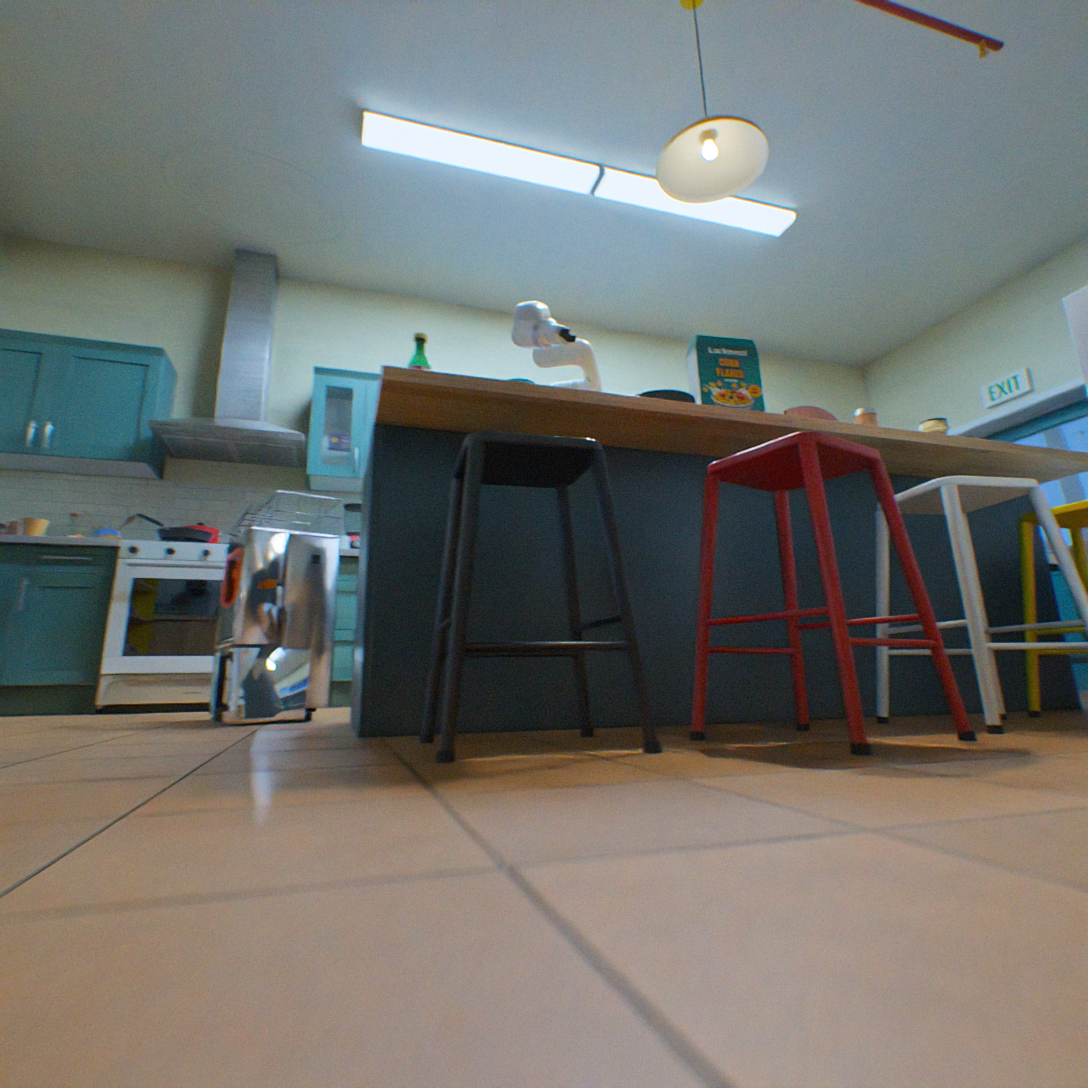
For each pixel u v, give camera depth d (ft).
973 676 6.695
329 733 5.282
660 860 1.451
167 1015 0.803
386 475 5.392
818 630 6.272
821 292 15.246
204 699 9.897
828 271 14.457
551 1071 0.676
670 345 17.104
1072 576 4.882
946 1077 0.655
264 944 1.017
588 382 6.515
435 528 5.400
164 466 12.572
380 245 13.364
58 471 11.957
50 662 9.601
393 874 1.377
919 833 1.660
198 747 4.266
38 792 2.532
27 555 9.840
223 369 12.638
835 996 0.824
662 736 4.535
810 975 0.883
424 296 15.156
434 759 3.403
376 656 5.000
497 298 15.281
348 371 13.033
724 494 6.355
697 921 1.085
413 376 4.759
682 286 14.926
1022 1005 0.794
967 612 4.660
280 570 6.984
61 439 11.258
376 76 9.636
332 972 0.915
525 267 14.150
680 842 1.607
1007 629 5.467
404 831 1.772
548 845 1.598
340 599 11.054
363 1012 0.803
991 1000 0.808
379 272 14.243
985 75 9.775
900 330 16.985
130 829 1.851
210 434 11.513
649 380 16.611
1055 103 10.276
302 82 9.714
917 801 2.077
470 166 11.113
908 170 11.595
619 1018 0.779
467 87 9.838
